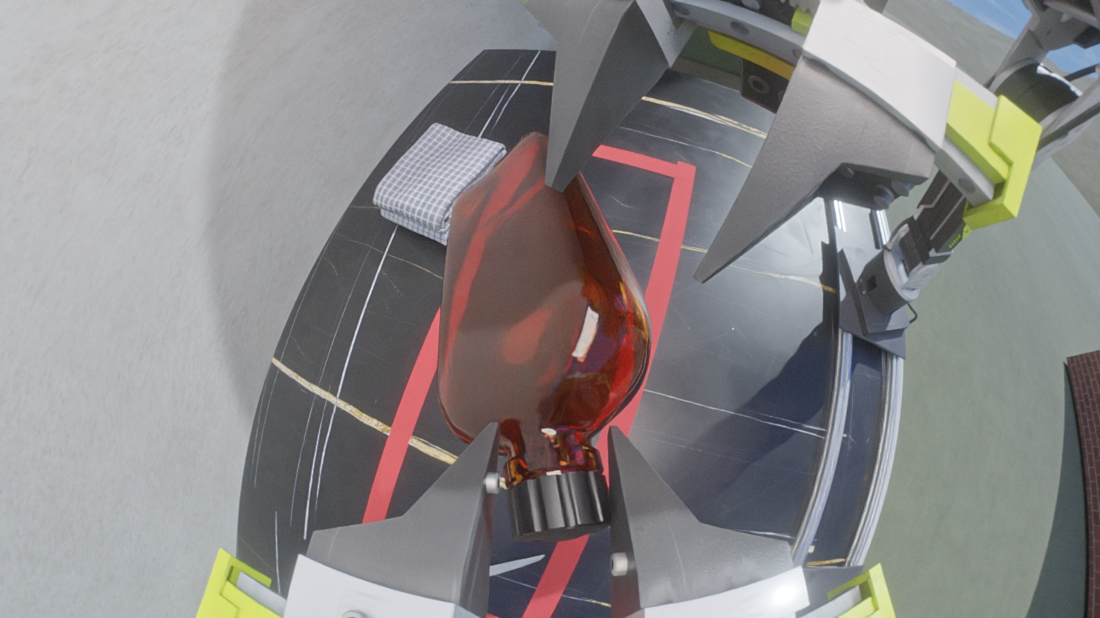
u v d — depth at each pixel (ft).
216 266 1.421
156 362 0.979
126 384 0.711
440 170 1.463
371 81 2.093
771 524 1.030
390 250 1.603
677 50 0.281
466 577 0.180
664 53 0.271
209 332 1.462
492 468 0.303
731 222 0.213
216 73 0.779
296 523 1.148
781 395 1.214
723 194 1.566
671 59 0.286
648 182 1.614
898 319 1.110
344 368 1.410
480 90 2.029
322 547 0.166
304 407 1.358
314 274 1.614
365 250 1.623
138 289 0.780
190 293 1.234
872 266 1.128
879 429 1.070
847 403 1.151
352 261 1.609
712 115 1.794
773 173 0.182
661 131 1.747
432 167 1.480
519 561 1.070
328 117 1.895
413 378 1.370
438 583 0.165
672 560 0.183
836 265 1.377
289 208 1.931
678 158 1.664
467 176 1.441
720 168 1.628
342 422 1.323
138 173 0.576
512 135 1.808
